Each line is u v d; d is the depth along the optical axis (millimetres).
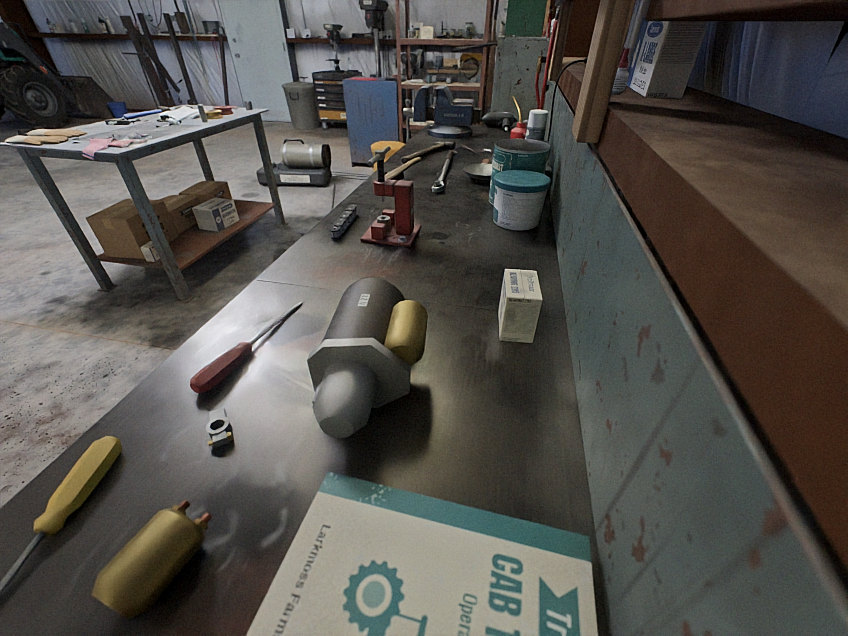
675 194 335
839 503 152
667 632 244
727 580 197
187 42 6560
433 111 1886
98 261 2312
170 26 6086
